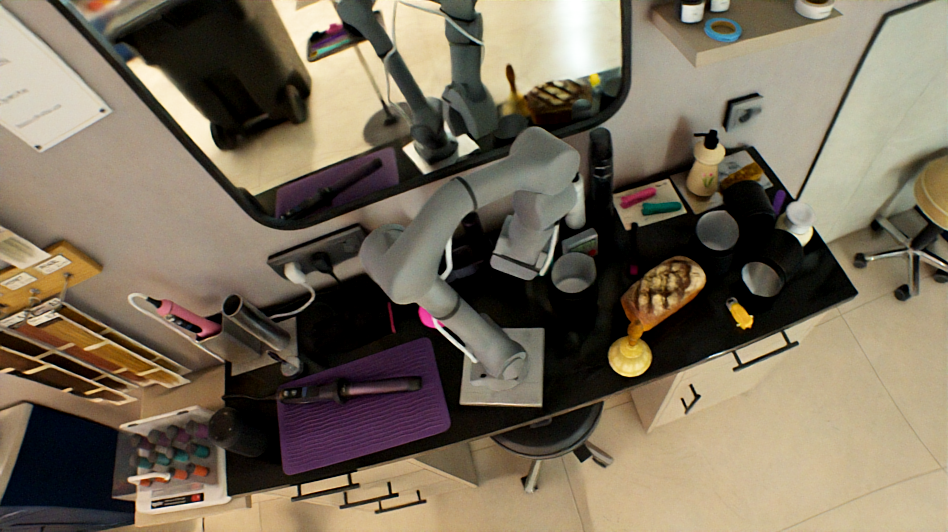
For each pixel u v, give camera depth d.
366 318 1.064
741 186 0.904
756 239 0.935
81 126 0.632
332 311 1.100
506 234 0.767
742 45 0.635
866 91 0.978
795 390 1.450
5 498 1.134
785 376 1.484
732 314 0.870
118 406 1.447
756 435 1.416
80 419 1.441
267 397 0.998
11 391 1.214
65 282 0.845
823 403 1.398
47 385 1.147
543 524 1.454
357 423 0.940
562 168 0.561
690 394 1.174
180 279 1.000
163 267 0.954
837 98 0.993
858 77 0.931
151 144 0.707
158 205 0.815
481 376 0.899
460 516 1.528
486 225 1.108
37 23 0.507
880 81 0.958
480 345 0.753
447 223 0.505
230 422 0.875
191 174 0.782
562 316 0.959
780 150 1.121
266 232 0.952
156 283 0.989
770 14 0.648
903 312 1.459
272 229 0.950
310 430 0.955
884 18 0.804
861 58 0.890
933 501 1.167
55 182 0.701
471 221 0.924
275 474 0.923
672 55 0.810
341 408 0.965
